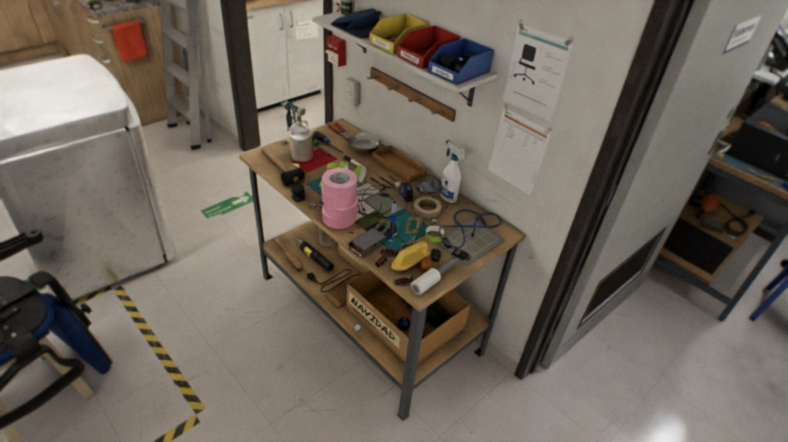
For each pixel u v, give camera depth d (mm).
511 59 1793
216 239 3073
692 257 2991
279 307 2710
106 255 2586
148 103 3930
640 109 1588
